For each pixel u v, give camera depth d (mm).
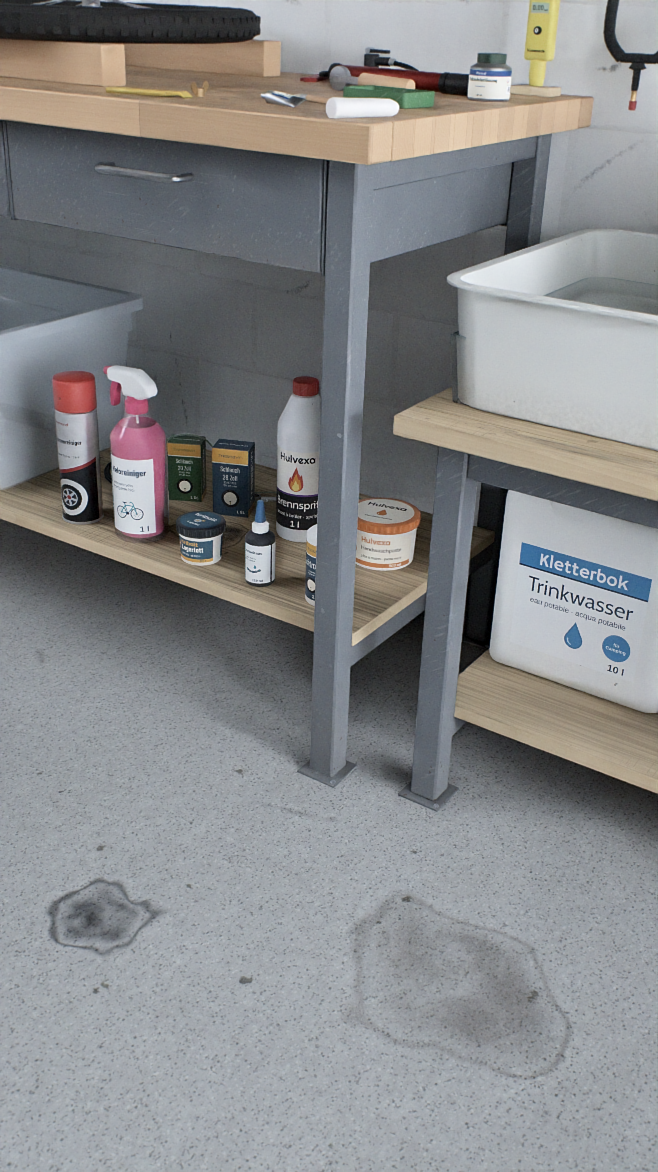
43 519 1894
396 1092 1192
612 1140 1151
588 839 1561
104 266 2320
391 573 1761
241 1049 1234
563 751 1515
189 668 1918
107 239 2290
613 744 1516
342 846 1532
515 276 1482
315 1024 1267
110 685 1863
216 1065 1215
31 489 2004
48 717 1777
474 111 1380
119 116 1385
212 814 1582
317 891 1454
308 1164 1116
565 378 1308
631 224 1707
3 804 1586
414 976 1334
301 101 1354
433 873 1491
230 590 1695
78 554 2284
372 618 1633
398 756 1716
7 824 1549
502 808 1615
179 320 2262
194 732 1754
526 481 1353
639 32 1605
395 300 1974
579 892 1468
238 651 1972
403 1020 1276
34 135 1525
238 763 1688
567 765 1710
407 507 1789
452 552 1443
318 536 1503
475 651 1998
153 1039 1242
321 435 1440
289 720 1791
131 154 1446
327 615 1544
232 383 2246
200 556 1753
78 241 2336
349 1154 1127
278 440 1797
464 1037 1258
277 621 2069
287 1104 1175
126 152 1449
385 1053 1236
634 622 1525
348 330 1362
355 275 1336
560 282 1603
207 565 1764
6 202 1598
